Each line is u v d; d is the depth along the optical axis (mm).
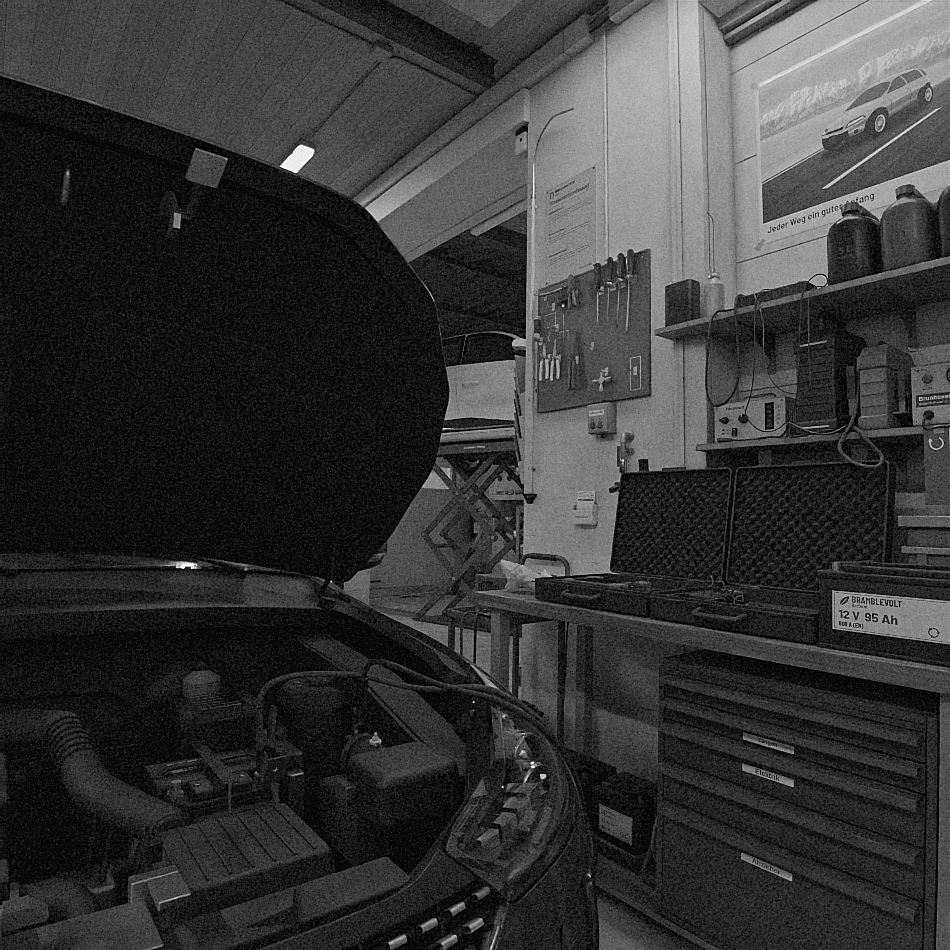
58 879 808
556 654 2867
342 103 3556
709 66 2421
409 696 1357
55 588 1411
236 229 930
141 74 3318
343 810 1197
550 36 3030
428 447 1482
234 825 982
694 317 2278
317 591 1870
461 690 1177
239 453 1347
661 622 1765
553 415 2965
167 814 982
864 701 1373
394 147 4019
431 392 1333
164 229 904
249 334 1118
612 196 2745
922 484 1924
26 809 1421
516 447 3222
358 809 1062
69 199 824
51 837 1381
